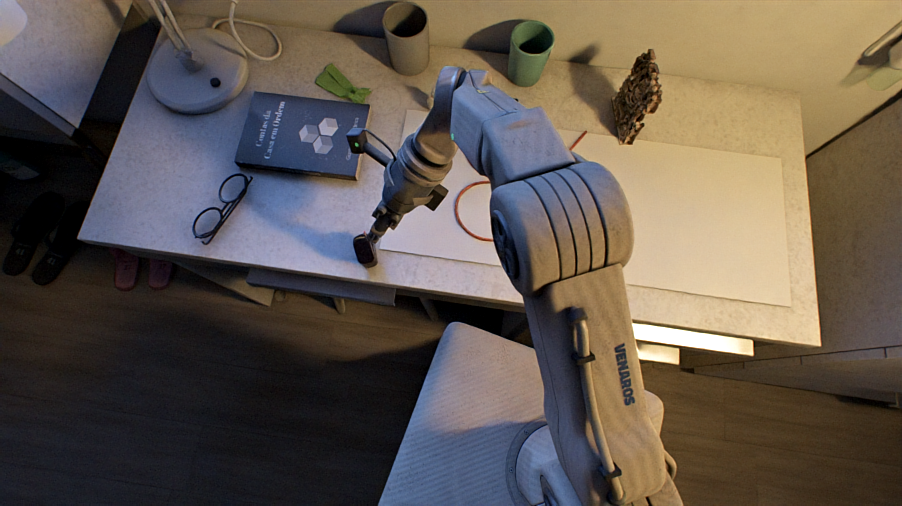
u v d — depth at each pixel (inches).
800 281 27.32
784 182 29.18
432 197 21.02
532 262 9.97
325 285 28.30
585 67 31.55
